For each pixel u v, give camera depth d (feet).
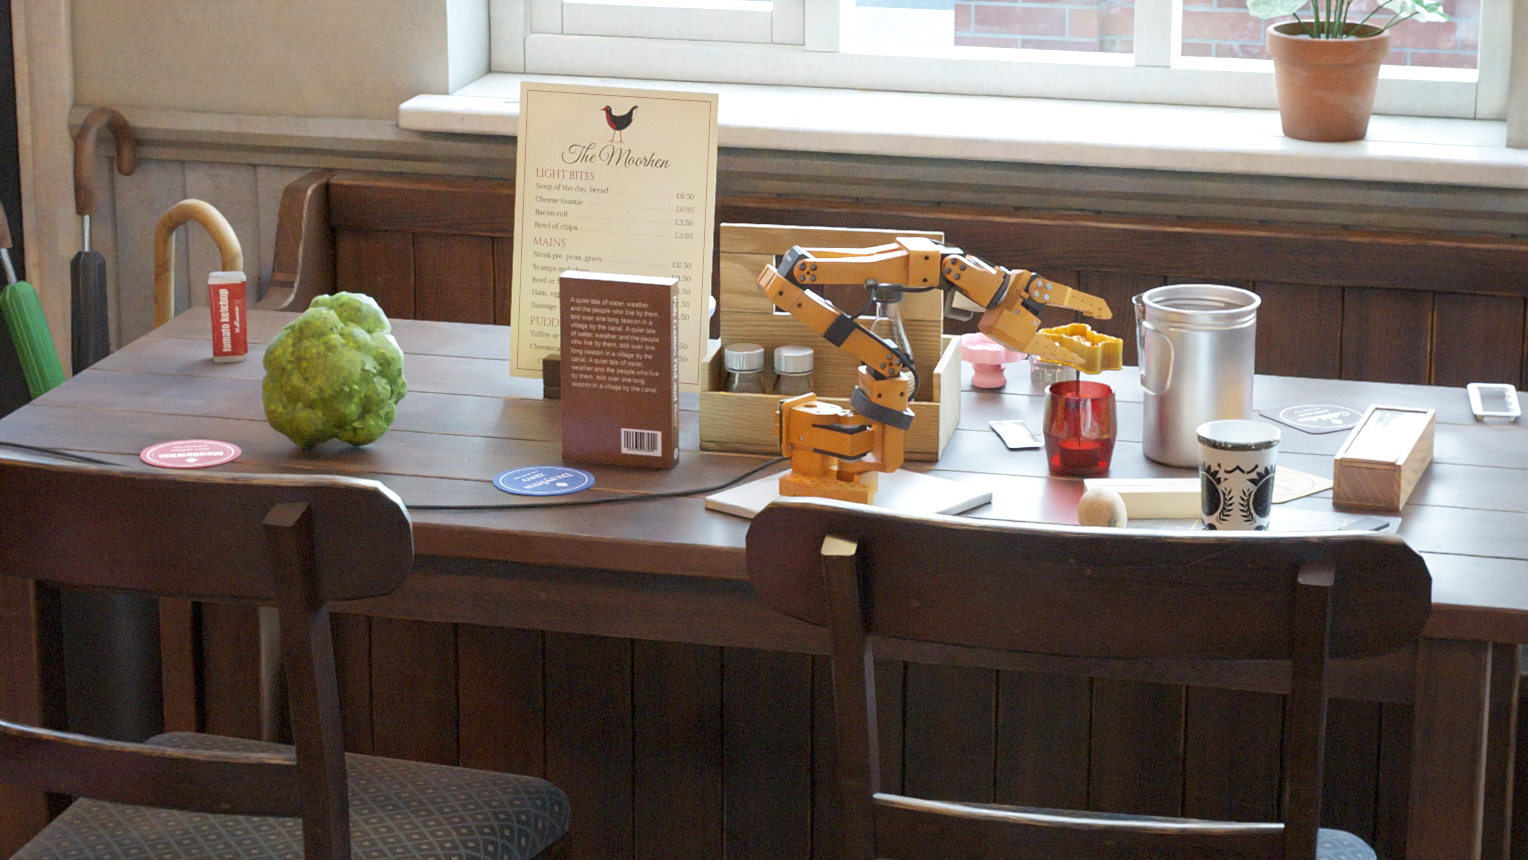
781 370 11.689
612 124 12.220
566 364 11.540
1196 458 11.519
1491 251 13.759
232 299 12.698
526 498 11.236
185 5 15.024
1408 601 9.310
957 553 9.346
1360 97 13.887
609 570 10.898
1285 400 12.300
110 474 9.753
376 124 14.899
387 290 14.956
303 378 11.592
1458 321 13.908
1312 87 13.852
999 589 9.352
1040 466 11.564
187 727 13.940
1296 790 9.454
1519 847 12.836
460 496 11.256
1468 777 10.575
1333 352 14.058
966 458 11.648
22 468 9.839
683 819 13.602
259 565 9.774
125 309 15.449
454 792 11.233
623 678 13.513
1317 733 9.366
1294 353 14.096
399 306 14.961
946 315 11.347
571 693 13.581
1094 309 11.191
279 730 13.664
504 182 14.883
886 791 13.372
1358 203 13.975
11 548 9.967
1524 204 13.813
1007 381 12.528
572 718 13.606
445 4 14.747
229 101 15.086
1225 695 12.957
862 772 9.685
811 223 14.386
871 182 14.448
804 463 11.199
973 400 12.298
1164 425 11.536
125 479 9.742
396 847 10.827
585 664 13.536
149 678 14.753
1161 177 14.131
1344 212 14.034
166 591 9.854
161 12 15.058
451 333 13.144
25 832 11.810
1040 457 11.659
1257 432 10.635
